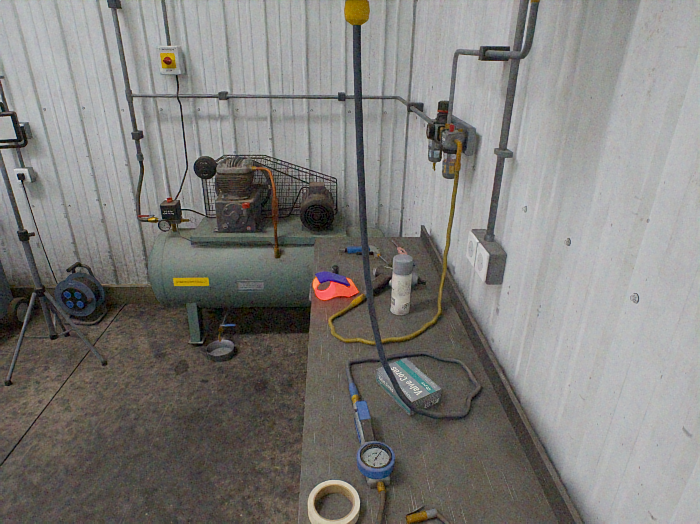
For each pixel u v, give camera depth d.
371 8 2.661
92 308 3.082
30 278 3.271
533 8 0.955
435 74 2.137
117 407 2.414
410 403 1.090
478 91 1.523
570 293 0.971
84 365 2.722
